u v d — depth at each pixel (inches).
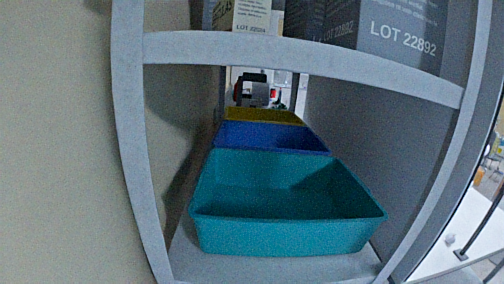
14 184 3.55
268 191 22.38
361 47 8.29
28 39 3.41
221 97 45.24
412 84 6.79
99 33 6.64
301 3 14.74
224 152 21.81
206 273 12.46
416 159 19.21
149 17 10.76
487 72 9.63
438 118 15.98
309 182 23.13
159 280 11.35
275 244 13.34
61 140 5.54
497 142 105.80
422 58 8.10
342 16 9.58
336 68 6.66
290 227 12.50
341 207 19.27
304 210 19.57
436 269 18.41
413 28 7.53
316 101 56.60
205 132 39.08
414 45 7.89
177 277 11.82
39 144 4.52
